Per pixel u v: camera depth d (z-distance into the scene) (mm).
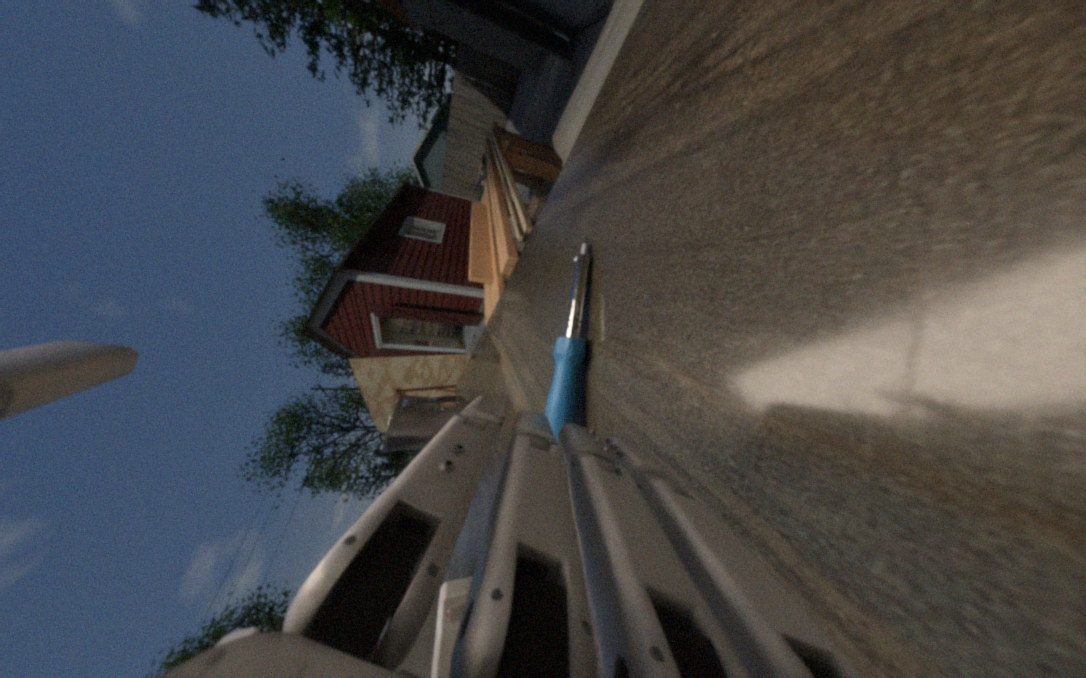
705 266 131
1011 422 57
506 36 3760
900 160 78
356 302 4794
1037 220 59
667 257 155
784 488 90
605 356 194
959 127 70
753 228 113
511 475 55
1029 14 63
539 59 4093
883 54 85
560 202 330
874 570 71
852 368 80
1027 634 53
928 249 71
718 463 111
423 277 4686
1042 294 57
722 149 134
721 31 146
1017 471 56
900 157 78
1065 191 56
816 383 87
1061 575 51
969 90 69
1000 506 57
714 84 145
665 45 190
